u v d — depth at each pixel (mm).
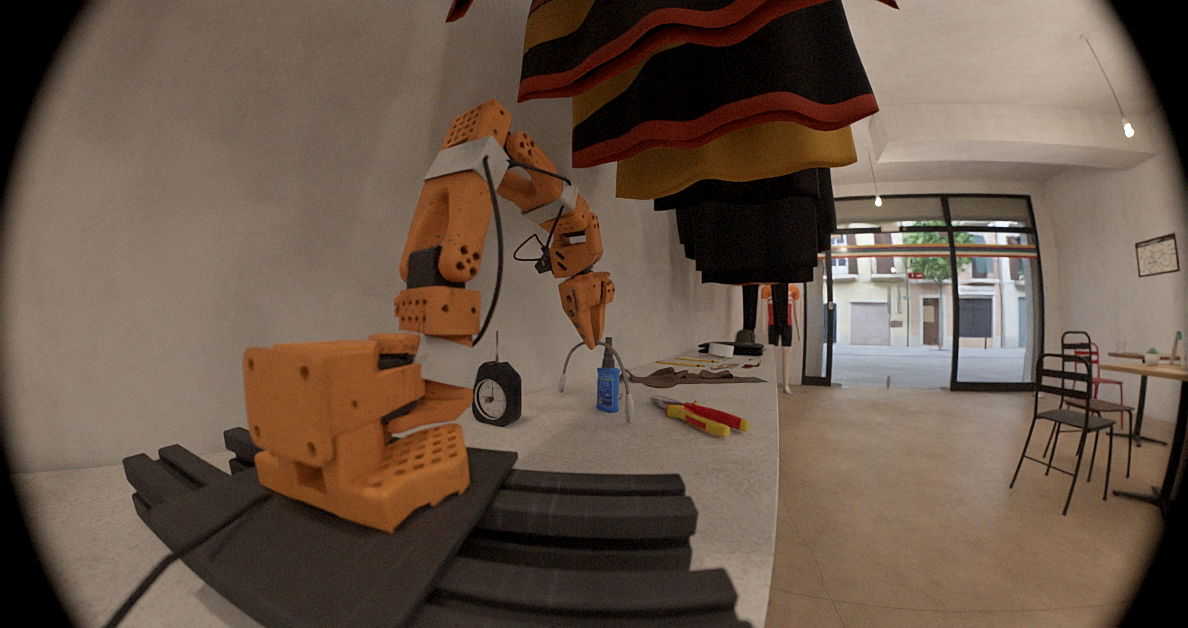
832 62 237
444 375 163
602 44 238
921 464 1285
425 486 106
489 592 72
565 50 275
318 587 52
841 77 232
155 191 102
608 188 739
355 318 279
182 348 134
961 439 1436
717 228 988
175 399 125
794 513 1137
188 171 124
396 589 61
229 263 169
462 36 350
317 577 55
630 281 847
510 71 442
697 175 447
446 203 184
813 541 920
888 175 3089
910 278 3177
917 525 810
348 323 272
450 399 170
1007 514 601
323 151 231
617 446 290
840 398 3123
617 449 283
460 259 156
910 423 1982
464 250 162
